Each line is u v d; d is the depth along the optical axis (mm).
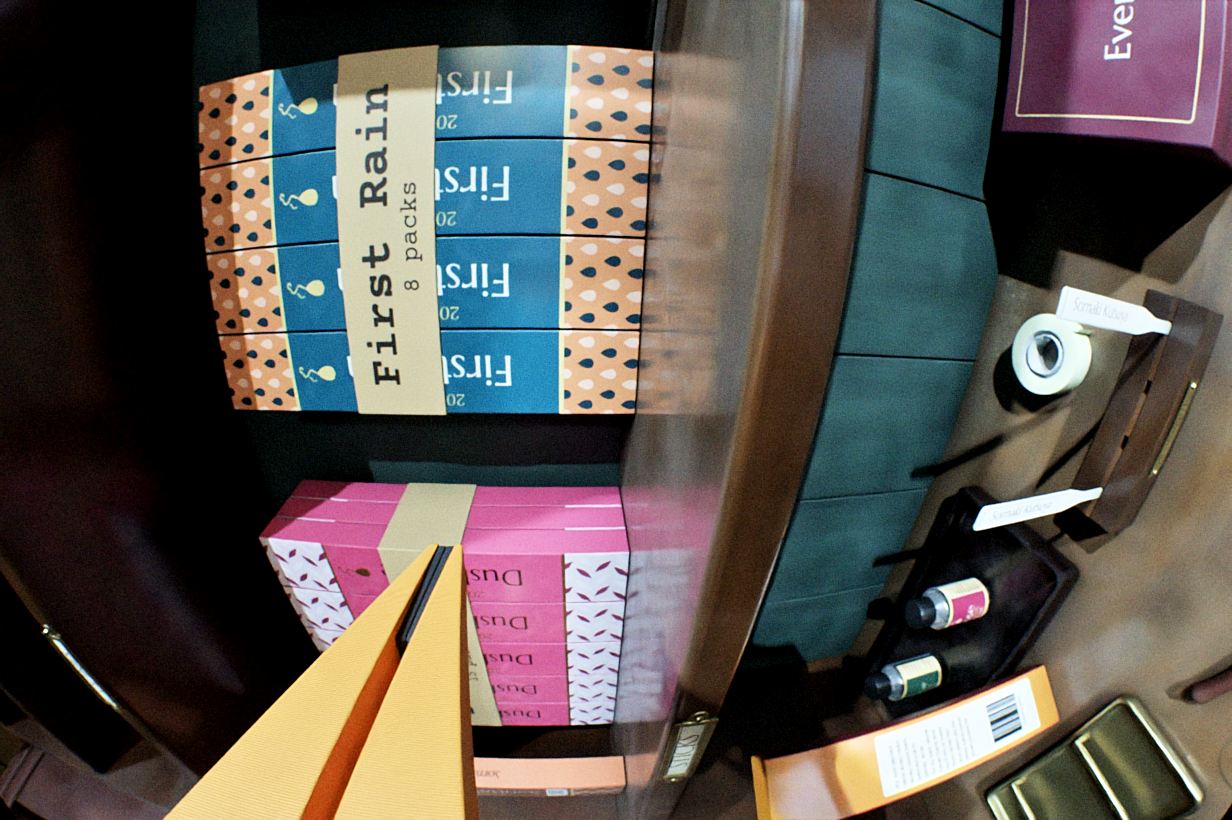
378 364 212
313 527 243
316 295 197
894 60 219
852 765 188
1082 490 193
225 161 166
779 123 69
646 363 205
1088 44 134
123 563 158
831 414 320
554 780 250
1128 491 162
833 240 77
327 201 182
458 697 53
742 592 112
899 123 237
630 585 250
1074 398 223
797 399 89
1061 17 143
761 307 82
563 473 318
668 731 147
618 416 303
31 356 110
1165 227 148
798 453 95
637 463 229
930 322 298
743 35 78
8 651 158
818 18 60
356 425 287
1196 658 114
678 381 144
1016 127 198
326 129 169
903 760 188
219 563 240
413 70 165
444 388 221
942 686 306
